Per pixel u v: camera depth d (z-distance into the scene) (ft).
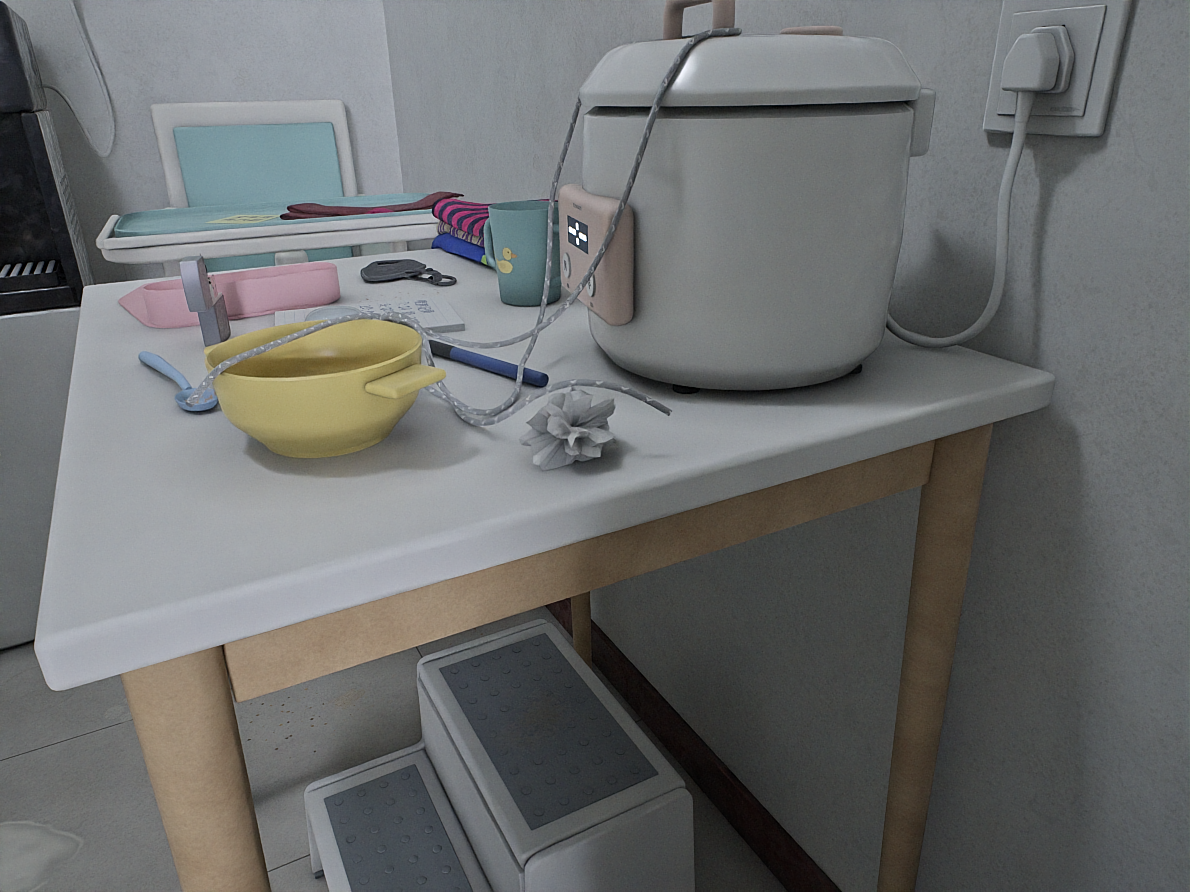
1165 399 1.691
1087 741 2.016
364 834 3.057
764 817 3.363
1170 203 1.608
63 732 4.234
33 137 4.071
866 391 1.731
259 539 1.208
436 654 3.350
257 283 2.376
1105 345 1.777
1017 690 2.168
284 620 1.132
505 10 4.008
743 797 3.474
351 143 5.869
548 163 3.940
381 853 2.980
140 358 1.982
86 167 5.184
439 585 1.393
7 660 4.783
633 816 2.592
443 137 5.146
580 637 4.353
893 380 1.790
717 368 1.653
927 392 1.718
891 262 1.691
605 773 2.748
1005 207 1.800
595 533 1.342
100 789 3.882
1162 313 1.662
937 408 1.654
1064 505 1.939
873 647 2.626
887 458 1.841
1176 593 1.753
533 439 1.404
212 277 2.100
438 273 2.768
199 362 2.006
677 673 3.856
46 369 4.430
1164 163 1.603
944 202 2.056
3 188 4.411
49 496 4.652
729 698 3.483
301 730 4.213
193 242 3.248
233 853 1.300
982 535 2.164
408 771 3.335
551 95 3.771
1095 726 1.988
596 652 4.578
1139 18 1.589
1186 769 1.813
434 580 1.227
